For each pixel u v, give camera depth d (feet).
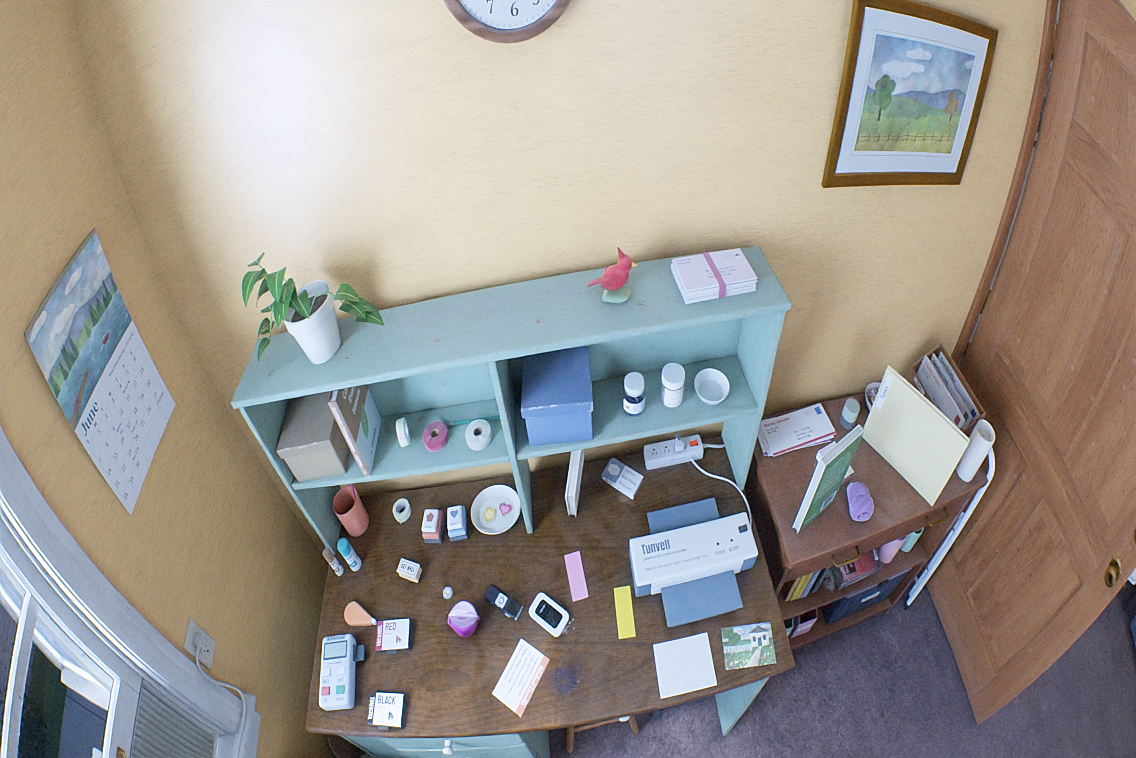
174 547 2.800
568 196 3.128
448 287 3.413
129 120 2.201
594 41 2.575
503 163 2.945
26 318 1.458
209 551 3.237
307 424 3.404
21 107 1.203
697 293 2.990
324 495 4.044
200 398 3.387
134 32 1.896
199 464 3.277
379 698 3.217
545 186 3.069
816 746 4.591
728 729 4.694
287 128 2.571
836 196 3.296
